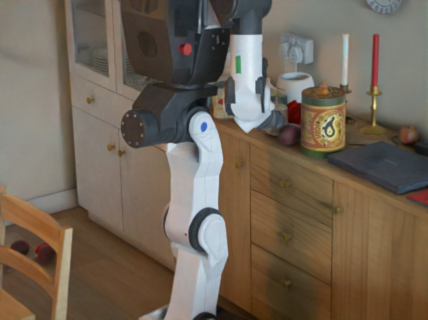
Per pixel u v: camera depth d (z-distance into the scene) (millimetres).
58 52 5299
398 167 3659
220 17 3346
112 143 4993
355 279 3744
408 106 3987
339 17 4175
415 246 3483
